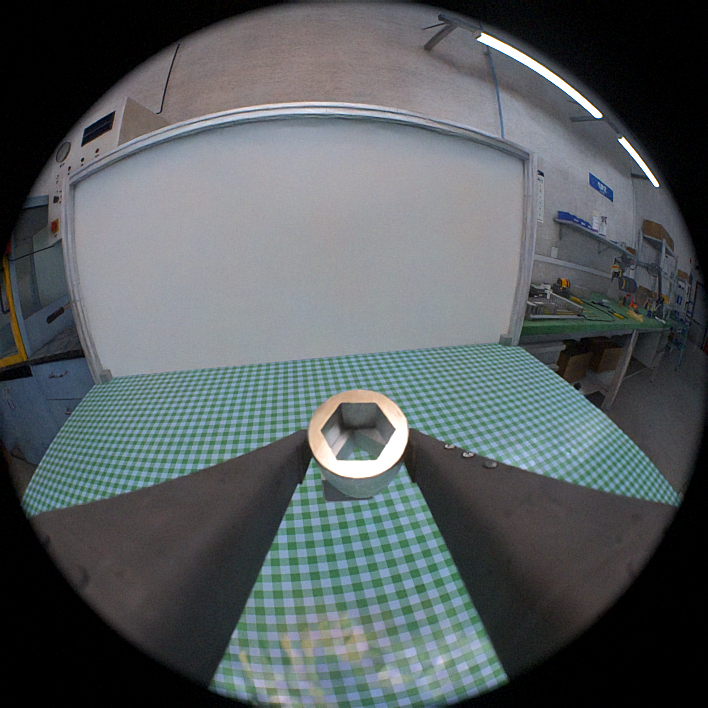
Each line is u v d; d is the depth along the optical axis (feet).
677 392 4.945
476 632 0.455
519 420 1.396
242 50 2.231
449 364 2.006
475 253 1.937
